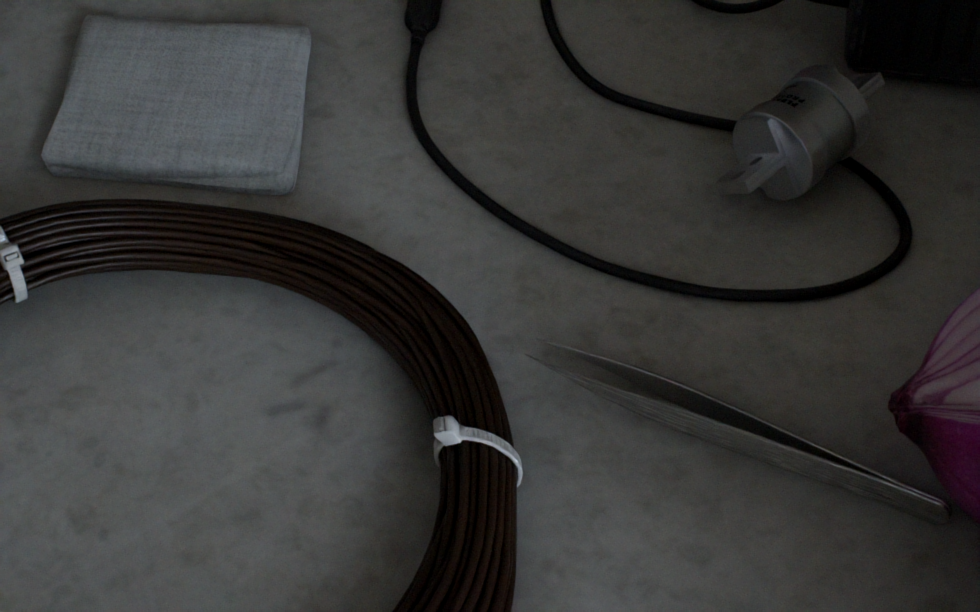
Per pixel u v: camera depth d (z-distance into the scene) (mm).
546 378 514
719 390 512
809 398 510
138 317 527
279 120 575
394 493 487
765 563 473
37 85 595
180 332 524
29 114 585
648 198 563
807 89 551
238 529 478
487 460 469
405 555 473
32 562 471
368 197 562
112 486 487
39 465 491
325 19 619
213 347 520
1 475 489
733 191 541
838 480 487
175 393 509
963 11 570
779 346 523
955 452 448
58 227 520
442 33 615
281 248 526
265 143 567
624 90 596
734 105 592
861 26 581
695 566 472
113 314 528
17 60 603
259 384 511
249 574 469
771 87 598
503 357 519
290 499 485
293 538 477
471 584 447
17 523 479
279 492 486
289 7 623
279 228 526
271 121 574
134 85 583
